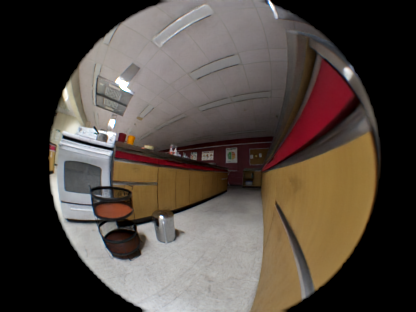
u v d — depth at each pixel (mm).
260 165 4509
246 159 4902
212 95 2139
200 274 283
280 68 946
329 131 71
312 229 70
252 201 2061
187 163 1531
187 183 1505
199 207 1661
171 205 1154
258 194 2778
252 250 512
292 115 194
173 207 1181
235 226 985
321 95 51
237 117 3148
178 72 1325
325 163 75
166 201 1089
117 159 580
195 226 960
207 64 1198
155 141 5968
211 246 610
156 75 1257
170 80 1508
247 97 2094
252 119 3153
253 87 1698
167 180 1147
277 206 419
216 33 509
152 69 1059
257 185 4046
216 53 935
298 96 121
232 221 1128
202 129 4294
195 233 808
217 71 1372
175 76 1421
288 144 264
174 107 2584
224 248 582
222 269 337
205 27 383
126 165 662
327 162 70
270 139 4418
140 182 807
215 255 491
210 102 2433
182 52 852
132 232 455
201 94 2099
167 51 750
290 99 140
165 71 1221
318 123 82
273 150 590
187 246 575
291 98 136
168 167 1177
